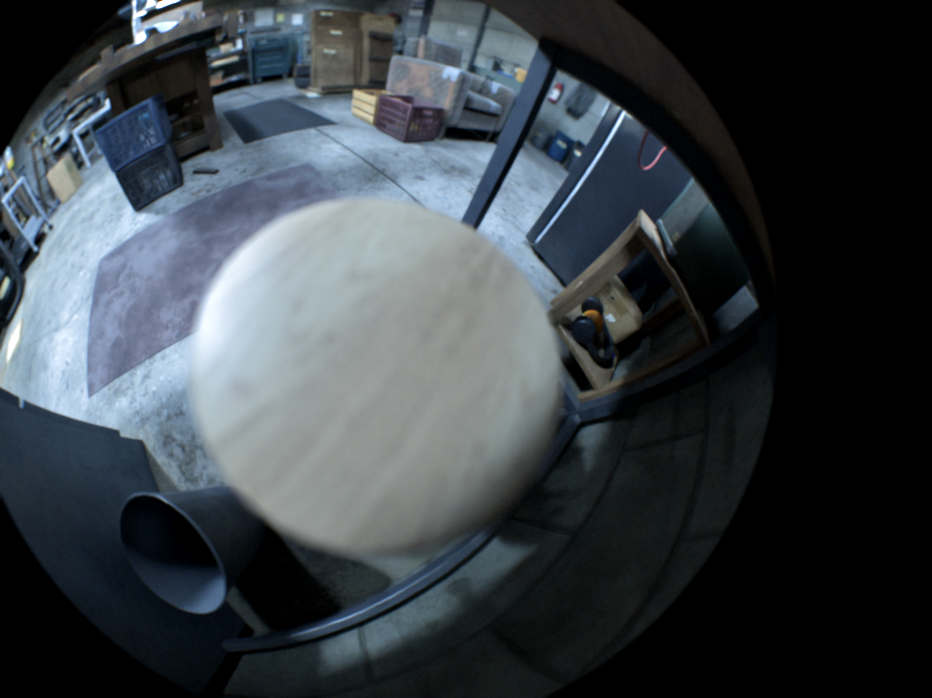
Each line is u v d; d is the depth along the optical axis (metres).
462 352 0.156
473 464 0.122
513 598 0.164
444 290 0.178
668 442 0.166
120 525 0.148
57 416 0.164
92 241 0.701
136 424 0.436
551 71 0.168
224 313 0.146
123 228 0.753
